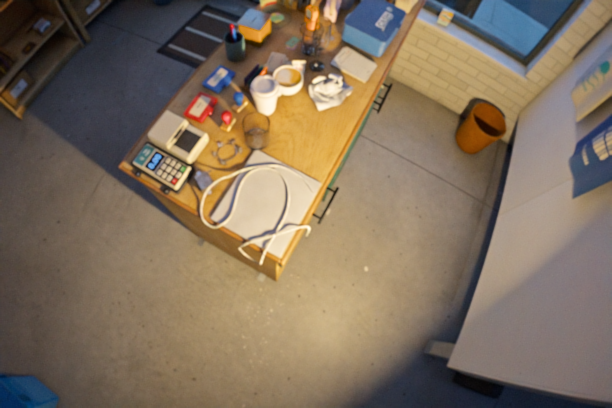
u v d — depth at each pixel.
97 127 1.988
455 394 1.591
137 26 2.319
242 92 1.077
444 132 2.159
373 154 2.054
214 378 1.555
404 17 1.166
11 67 1.750
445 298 1.779
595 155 0.884
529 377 0.822
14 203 1.764
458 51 1.784
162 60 2.204
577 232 0.933
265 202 0.949
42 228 1.731
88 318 1.591
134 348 1.566
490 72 1.776
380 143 2.085
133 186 1.871
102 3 2.202
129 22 2.334
